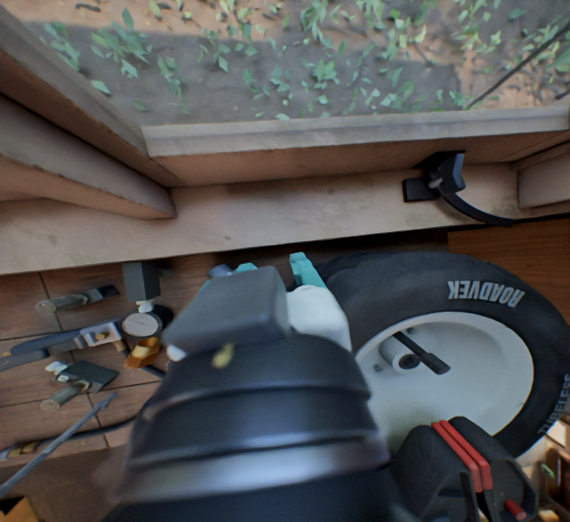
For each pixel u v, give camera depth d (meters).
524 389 0.160
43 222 0.169
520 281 0.148
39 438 0.265
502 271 0.154
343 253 0.276
